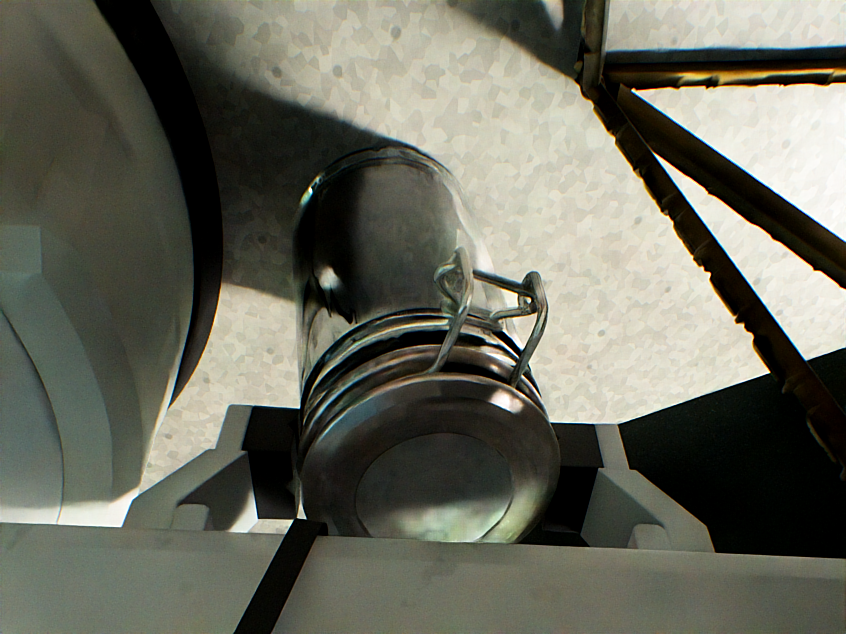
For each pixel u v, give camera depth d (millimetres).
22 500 152
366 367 132
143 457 157
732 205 167
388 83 175
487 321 138
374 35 167
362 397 128
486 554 123
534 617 114
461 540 154
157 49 159
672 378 251
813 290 233
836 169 205
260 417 157
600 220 206
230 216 192
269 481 155
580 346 236
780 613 118
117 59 149
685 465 1515
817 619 118
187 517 134
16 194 118
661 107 187
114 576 114
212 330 214
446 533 152
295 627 110
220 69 168
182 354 198
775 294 232
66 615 109
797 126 195
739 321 114
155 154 158
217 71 168
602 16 141
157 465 247
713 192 168
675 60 180
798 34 179
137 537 120
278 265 203
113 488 156
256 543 121
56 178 126
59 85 133
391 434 132
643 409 259
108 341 134
